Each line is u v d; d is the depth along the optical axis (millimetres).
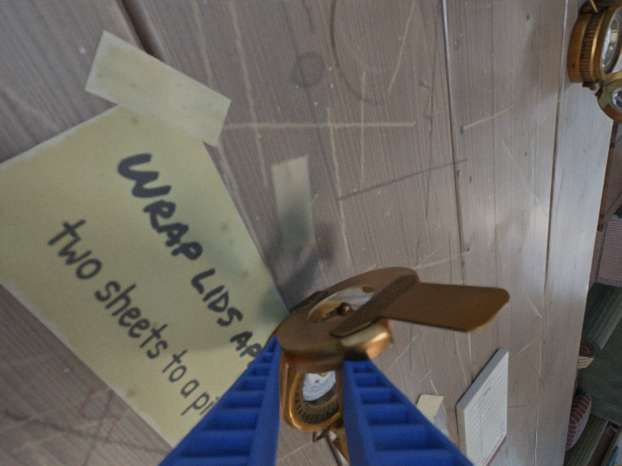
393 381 301
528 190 375
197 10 139
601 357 3159
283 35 163
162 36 133
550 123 366
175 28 135
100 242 137
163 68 135
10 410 134
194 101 145
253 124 165
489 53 268
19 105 114
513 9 273
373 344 137
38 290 129
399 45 209
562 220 463
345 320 147
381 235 243
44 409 141
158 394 168
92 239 135
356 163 211
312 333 152
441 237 291
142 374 161
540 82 330
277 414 131
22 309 128
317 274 214
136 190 140
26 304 127
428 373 337
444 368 356
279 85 168
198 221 159
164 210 149
